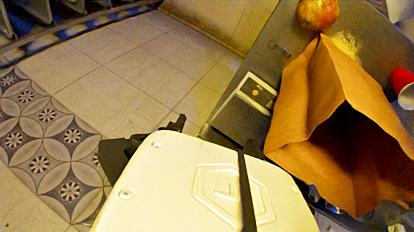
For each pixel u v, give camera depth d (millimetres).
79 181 534
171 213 55
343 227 777
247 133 674
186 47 1243
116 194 57
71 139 603
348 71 257
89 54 884
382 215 712
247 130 664
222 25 1347
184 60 1137
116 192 58
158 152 85
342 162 381
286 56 500
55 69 751
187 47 1248
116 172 90
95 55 894
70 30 946
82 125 650
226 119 675
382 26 340
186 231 51
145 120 768
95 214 497
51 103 650
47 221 433
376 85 398
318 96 253
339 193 321
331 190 320
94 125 669
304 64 438
